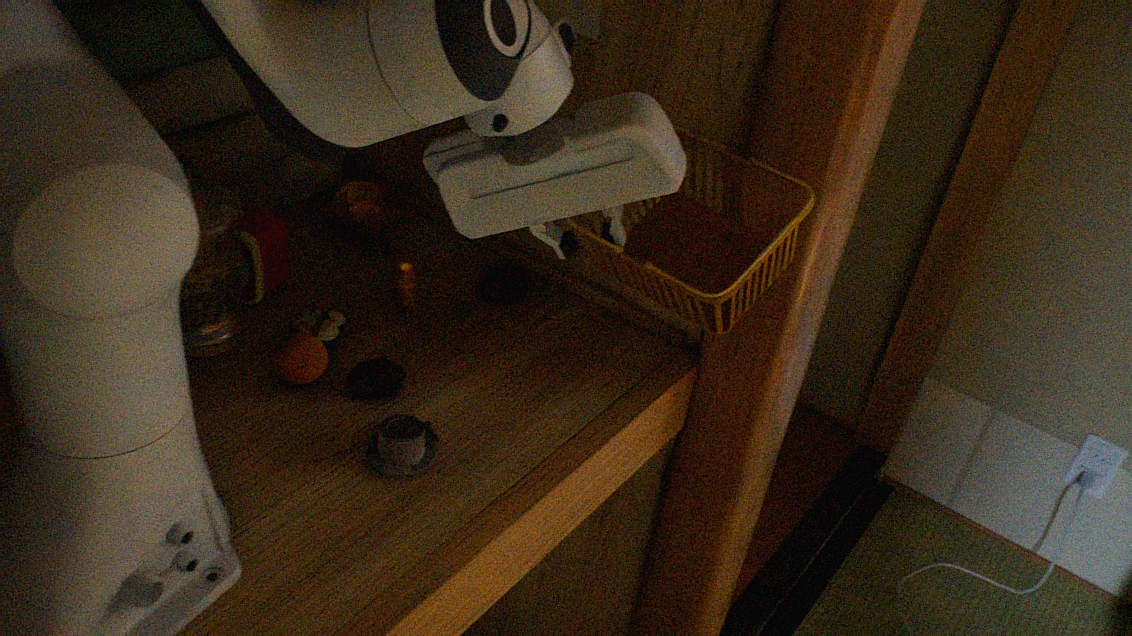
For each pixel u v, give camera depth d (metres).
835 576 1.866
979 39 1.623
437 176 0.804
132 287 0.522
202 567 0.756
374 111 0.624
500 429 0.936
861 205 1.871
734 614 1.655
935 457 2.004
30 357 0.605
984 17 1.605
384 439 0.863
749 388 1.020
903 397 1.946
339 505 0.836
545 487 0.879
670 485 1.153
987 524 1.995
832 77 0.829
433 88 0.605
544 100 0.717
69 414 0.634
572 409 0.971
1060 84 1.581
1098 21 1.513
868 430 2.028
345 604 0.756
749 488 1.100
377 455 0.881
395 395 0.958
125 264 0.510
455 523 0.834
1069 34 1.544
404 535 0.818
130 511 0.680
